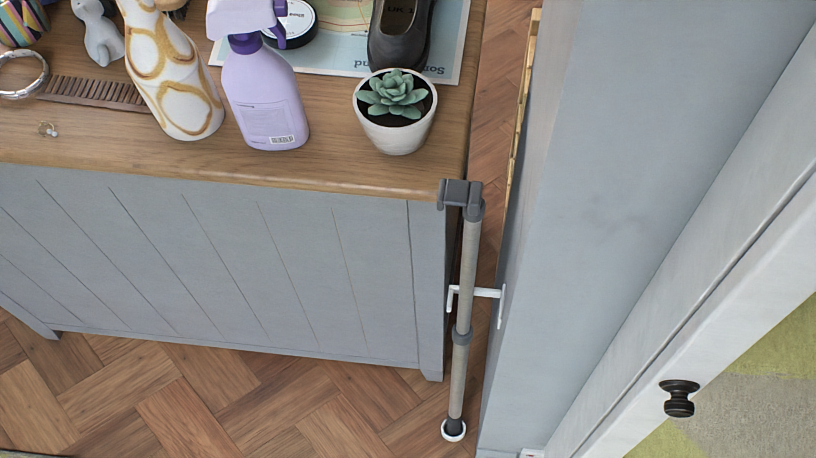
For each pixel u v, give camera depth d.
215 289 1.410
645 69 0.486
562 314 0.876
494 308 1.591
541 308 0.868
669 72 0.485
